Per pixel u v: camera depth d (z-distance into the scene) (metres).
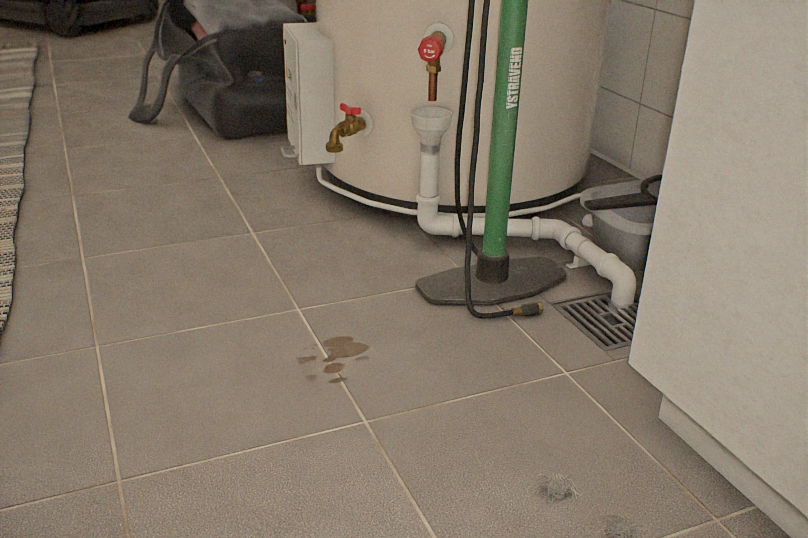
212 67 2.079
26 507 0.887
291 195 1.685
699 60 0.791
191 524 0.871
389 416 1.045
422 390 1.094
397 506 0.902
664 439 1.015
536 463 0.970
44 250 1.436
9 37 2.929
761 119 0.733
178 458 0.963
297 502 0.903
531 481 0.942
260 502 0.902
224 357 1.153
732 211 0.783
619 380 1.125
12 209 1.556
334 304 1.292
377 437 1.006
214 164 1.835
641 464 0.973
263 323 1.236
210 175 1.774
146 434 1.000
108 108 2.193
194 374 1.115
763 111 0.729
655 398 1.090
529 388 1.104
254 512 0.888
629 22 1.771
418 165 1.490
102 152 1.887
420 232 1.539
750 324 0.785
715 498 0.924
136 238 1.488
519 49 1.174
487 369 1.141
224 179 1.755
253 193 1.690
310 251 1.457
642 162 1.806
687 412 0.893
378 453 0.979
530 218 1.609
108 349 1.164
